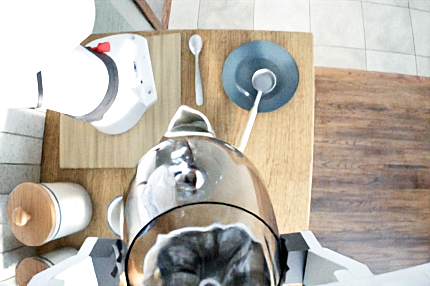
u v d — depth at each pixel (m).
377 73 1.460
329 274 0.105
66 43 0.283
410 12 1.471
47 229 0.469
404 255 1.355
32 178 0.609
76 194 0.571
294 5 1.549
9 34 0.240
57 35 0.266
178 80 0.610
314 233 1.426
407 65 1.448
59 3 0.248
